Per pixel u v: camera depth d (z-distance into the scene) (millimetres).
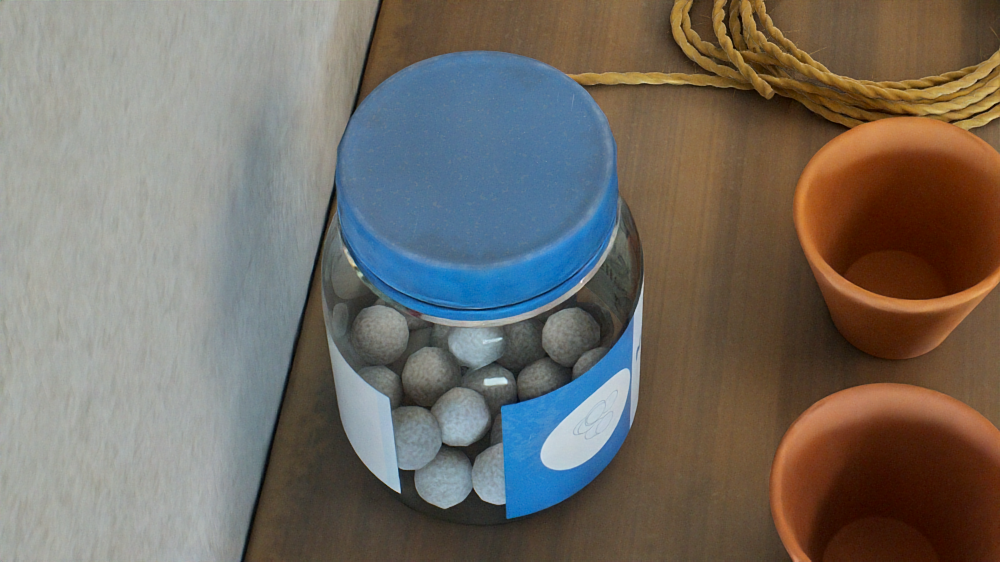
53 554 434
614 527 622
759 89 712
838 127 719
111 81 441
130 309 472
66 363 430
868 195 669
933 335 646
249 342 592
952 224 670
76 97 419
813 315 672
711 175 702
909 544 620
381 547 611
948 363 666
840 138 651
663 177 700
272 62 585
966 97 722
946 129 657
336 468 625
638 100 718
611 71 725
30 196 398
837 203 661
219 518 577
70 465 439
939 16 753
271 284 612
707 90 724
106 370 458
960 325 675
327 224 678
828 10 750
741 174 703
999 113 724
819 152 647
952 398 599
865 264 679
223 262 552
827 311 674
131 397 479
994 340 673
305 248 655
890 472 616
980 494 600
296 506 617
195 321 530
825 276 621
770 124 717
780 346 664
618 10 742
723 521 626
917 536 622
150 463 501
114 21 439
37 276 407
